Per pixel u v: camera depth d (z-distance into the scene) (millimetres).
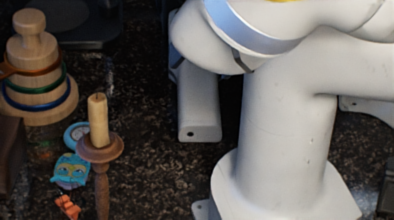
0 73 938
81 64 1058
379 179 929
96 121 727
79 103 1003
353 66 660
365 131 986
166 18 1089
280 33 520
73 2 1129
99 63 1061
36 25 922
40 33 969
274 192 760
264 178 754
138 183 911
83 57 1068
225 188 805
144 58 1072
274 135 719
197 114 909
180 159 940
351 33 519
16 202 884
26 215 871
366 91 675
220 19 529
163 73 1051
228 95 1025
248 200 783
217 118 908
